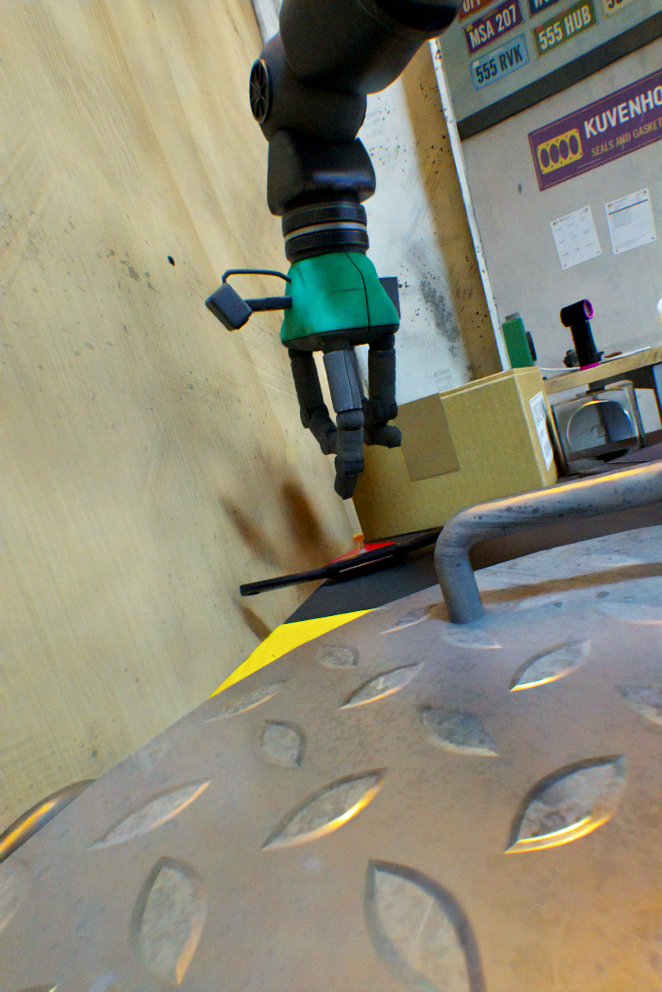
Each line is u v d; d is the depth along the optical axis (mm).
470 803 89
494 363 959
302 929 76
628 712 99
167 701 332
